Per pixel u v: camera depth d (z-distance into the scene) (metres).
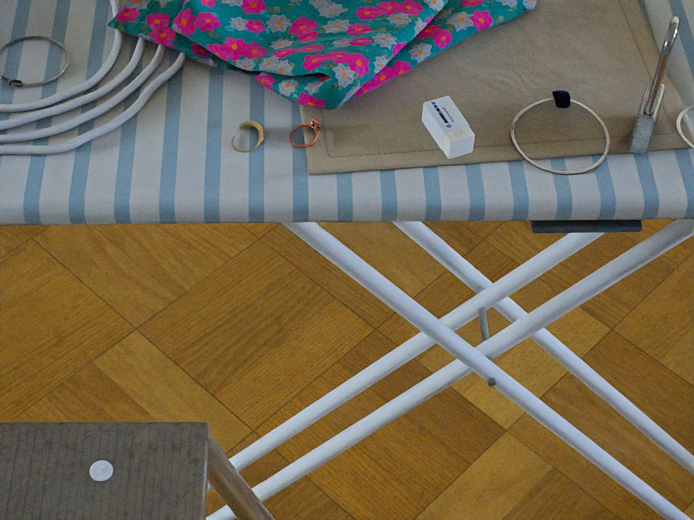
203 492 0.850
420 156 0.891
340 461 1.760
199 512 0.840
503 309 1.336
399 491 1.733
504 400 1.834
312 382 1.843
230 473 0.920
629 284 1.981
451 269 1.282
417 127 0.910
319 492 1.728
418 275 1.979
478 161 0.890
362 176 0.879
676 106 0.933
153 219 0.863
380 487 1.736
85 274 1.959
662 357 1.893
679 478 1.760
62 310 1.913
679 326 1.931
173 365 1.855
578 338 1.910
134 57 0.942
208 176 0.875
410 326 1.915
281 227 2.034
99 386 1.827
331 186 0.872
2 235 2.004
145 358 1.861
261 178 0.875
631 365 1.881
